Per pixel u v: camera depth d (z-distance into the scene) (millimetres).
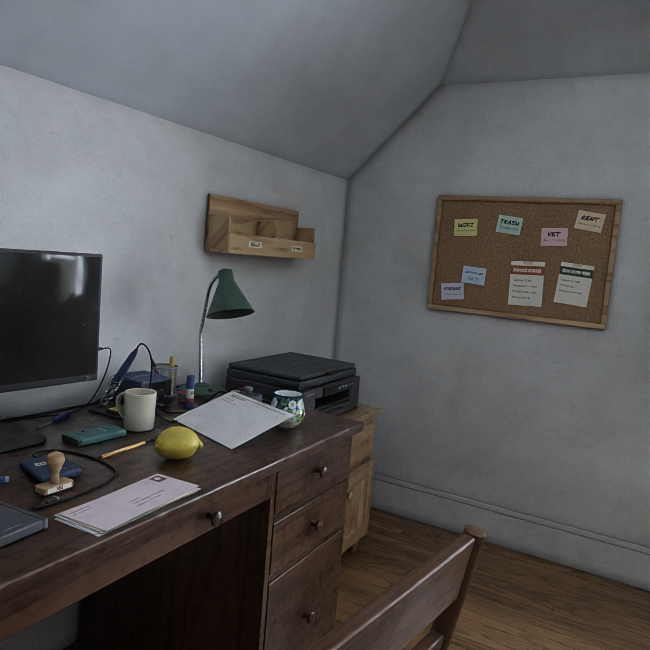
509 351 2642
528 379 2609
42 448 1337
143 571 1649
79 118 1620
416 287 2838
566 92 2476
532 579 2419
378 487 2968
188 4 1584
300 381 2062
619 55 2311
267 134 2267
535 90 2535
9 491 1103
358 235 2971
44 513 1028
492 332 2674
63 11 1400
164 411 1688
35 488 1097
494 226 2635
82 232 1673
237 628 1496
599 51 2325
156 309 1956
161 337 1991
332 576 1782
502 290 2632
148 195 1865
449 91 2713
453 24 2381
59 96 1560
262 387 2116
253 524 1455
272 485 1427
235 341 2344
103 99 1678
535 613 2178
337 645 529
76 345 1469
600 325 2442
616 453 2454
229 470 1301
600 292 2441
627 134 2376
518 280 2596
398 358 2901
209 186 2103
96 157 1682
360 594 2204
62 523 998
